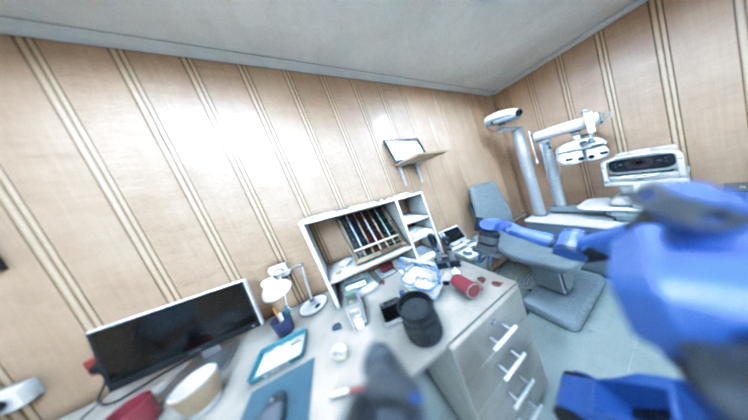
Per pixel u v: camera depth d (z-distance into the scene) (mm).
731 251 181
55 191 573
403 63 1117
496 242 695
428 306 561
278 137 892
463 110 1634
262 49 816
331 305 803
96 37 626
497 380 560
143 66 688
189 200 721
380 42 920
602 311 1014
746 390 98
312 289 914
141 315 561
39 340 540
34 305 541
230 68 819
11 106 547
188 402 436
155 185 679
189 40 710
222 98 796
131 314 628
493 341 543
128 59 672
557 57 1380
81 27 596
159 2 576
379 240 966
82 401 568
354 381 452
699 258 191
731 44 869
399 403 173
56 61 593
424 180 1339
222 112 793
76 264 582
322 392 443
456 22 900
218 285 743
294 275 880
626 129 1229
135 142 663
